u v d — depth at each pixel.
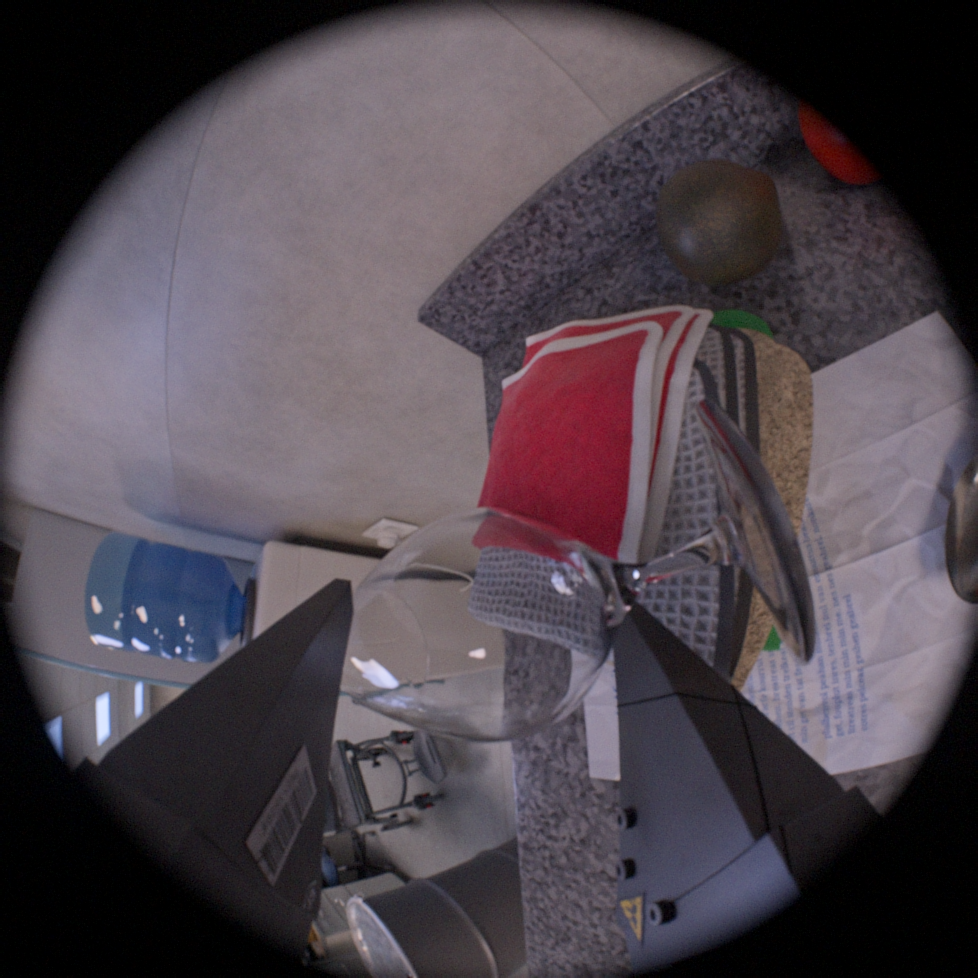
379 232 0.212
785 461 0.113
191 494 0.557
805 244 0.115
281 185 0.159
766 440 0.112
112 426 0.333
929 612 0.062
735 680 0.109
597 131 0.148
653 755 0.062
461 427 0.461
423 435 0.470
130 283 0.177
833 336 0.107
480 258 0.227
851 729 0.072
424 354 0.338
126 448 0.387
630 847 0.057
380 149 0.153
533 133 0.152
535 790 0.168
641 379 0.142
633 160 0.153
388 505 0.675
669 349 0.142
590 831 0.134
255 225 0.181
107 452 0.383
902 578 0.074
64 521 0.575
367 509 0.686
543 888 0.135
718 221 0.103
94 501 0.527
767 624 0.104
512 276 0.243
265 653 0.060
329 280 0.243
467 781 1.320
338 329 0.293
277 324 0.272
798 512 0.105
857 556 0.090
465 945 0.444
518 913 0.578
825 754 0.076
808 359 0.116
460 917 0.530
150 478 0.480
